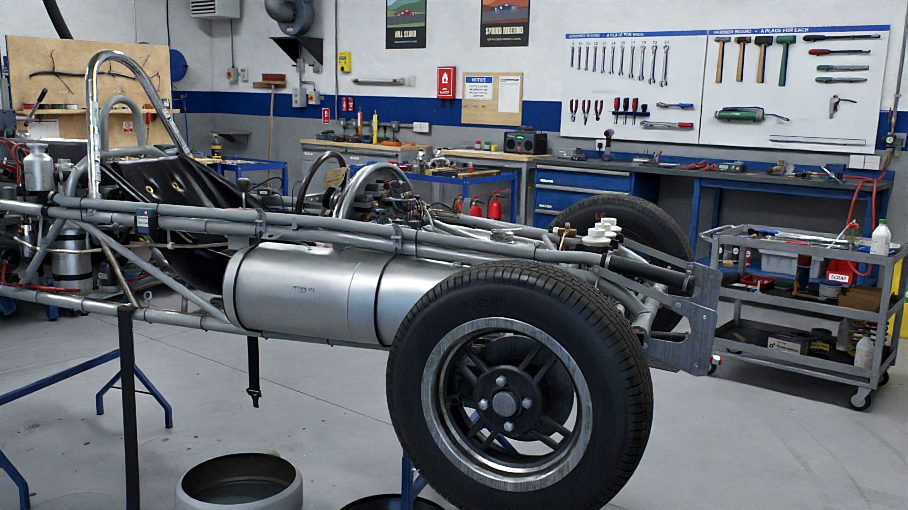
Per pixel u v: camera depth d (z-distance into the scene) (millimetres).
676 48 5843
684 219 6028
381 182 2392
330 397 3689
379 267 2054
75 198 2431
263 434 3278
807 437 3374
